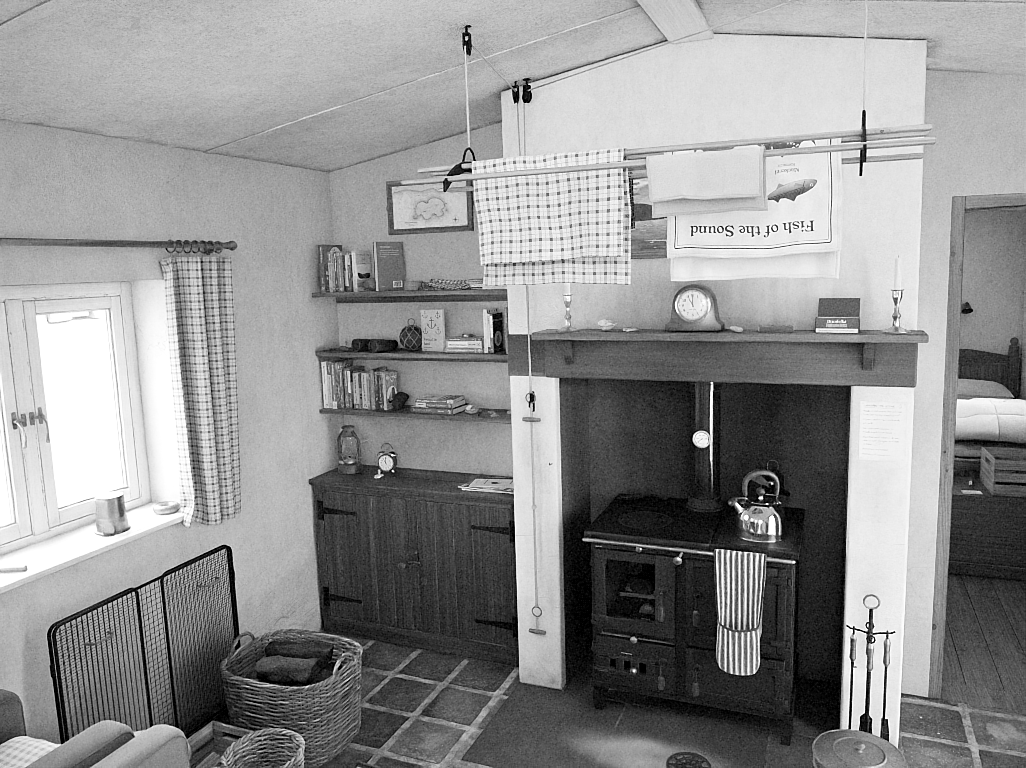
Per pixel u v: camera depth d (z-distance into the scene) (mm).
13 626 2449
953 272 2922
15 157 2419
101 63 2104
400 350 3773
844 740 2478
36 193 2487
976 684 3244
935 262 2940
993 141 2813
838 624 3252
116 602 2808
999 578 4290
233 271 3318
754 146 2065
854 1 2182
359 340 3771
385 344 3731
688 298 2758
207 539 3216
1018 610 3904
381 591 3760
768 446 3263
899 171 2551
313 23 2101
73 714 2653
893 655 2767
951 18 2238
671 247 2183
